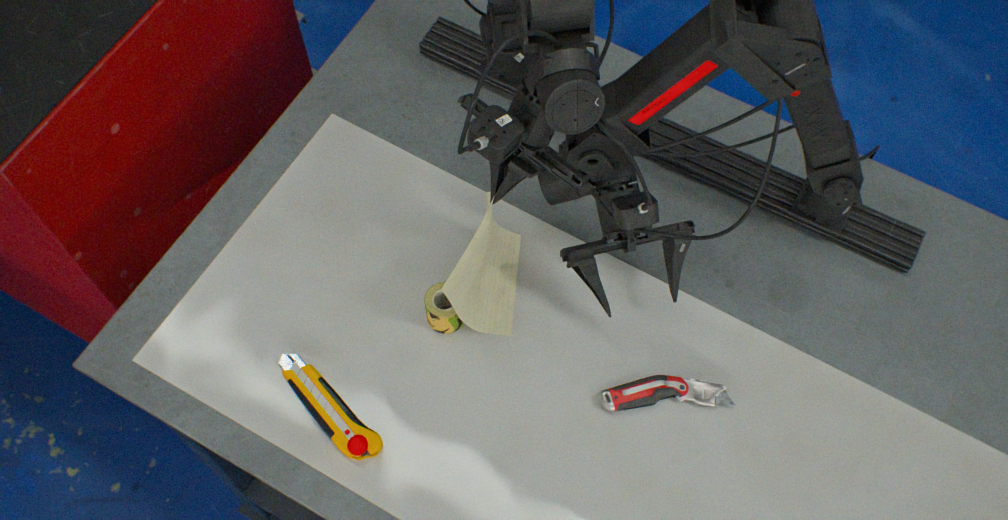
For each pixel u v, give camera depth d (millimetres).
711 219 1321
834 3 2540
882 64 2454
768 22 977
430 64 1431
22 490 1942
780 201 1310
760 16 992
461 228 1307
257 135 1651
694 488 1155
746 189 1315
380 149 1362
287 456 1165
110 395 2033
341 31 2473
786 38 947
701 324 1250
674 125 1360
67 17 1265
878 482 1163
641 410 1197
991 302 1272
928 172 2313
